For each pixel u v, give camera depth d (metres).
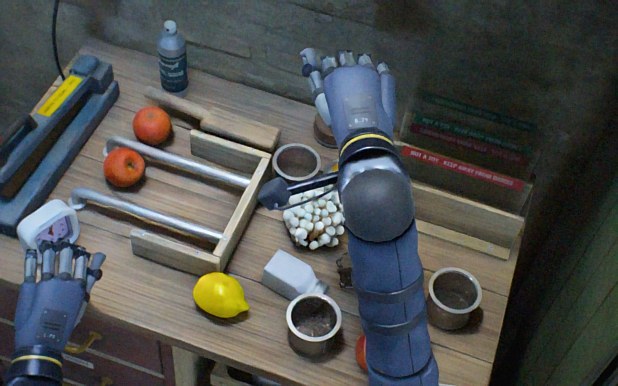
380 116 0.875
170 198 1.362
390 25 1.332
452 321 1.234
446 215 1.336
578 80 1.292
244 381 1.561
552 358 1.335
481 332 1.257
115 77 1.516
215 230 1.331
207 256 1.231
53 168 1.337
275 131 1.415
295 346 1.203
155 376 1.387
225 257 1.264
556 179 1.471
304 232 1.267
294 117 1.492
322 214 1.273
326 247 1.327
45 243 1.084
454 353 1.232
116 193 1.360
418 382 0.910
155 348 1.300
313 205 1.286
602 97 1.301
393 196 0.780
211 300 1.198
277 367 1.196
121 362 1.389
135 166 1.339
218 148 1.379
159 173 1.392
